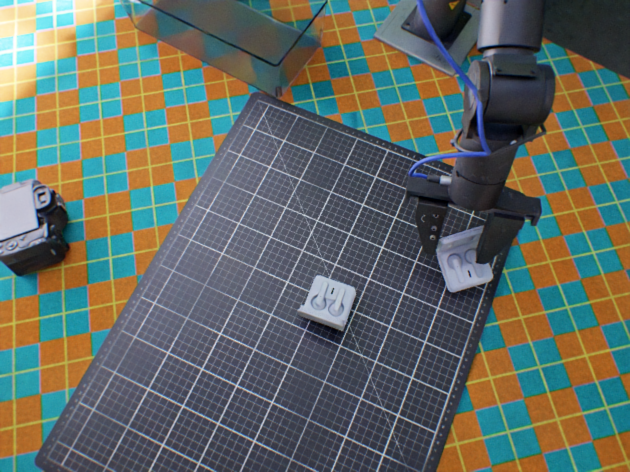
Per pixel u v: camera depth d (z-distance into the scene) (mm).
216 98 839
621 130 825
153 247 744
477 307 713
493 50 488
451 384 675
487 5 485
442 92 848
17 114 825
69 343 692
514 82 478
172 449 642
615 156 807
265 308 710
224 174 785
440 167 793
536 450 649
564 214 770
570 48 1961
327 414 660
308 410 661
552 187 786
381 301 715
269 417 658
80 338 695
